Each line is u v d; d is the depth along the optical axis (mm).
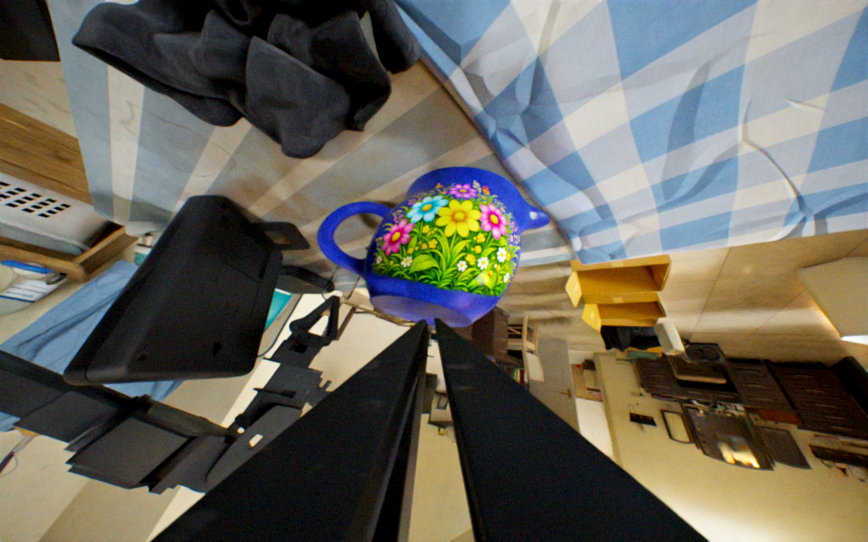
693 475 3112
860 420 2540
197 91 112
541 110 121
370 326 2179
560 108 119
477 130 136
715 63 95
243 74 106
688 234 185
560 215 189
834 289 1196
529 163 150
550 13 90
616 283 1486
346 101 112
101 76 142
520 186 169
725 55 93
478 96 119
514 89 114
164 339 161
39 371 172
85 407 164
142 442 160
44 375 170
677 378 3713
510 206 159
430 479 2266
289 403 243
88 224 919
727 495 2894
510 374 3490
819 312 1772
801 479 2706
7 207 783
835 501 2533
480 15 93
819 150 118
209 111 122
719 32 87
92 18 88
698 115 112
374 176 182
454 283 110
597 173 149
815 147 117
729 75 98
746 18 83
